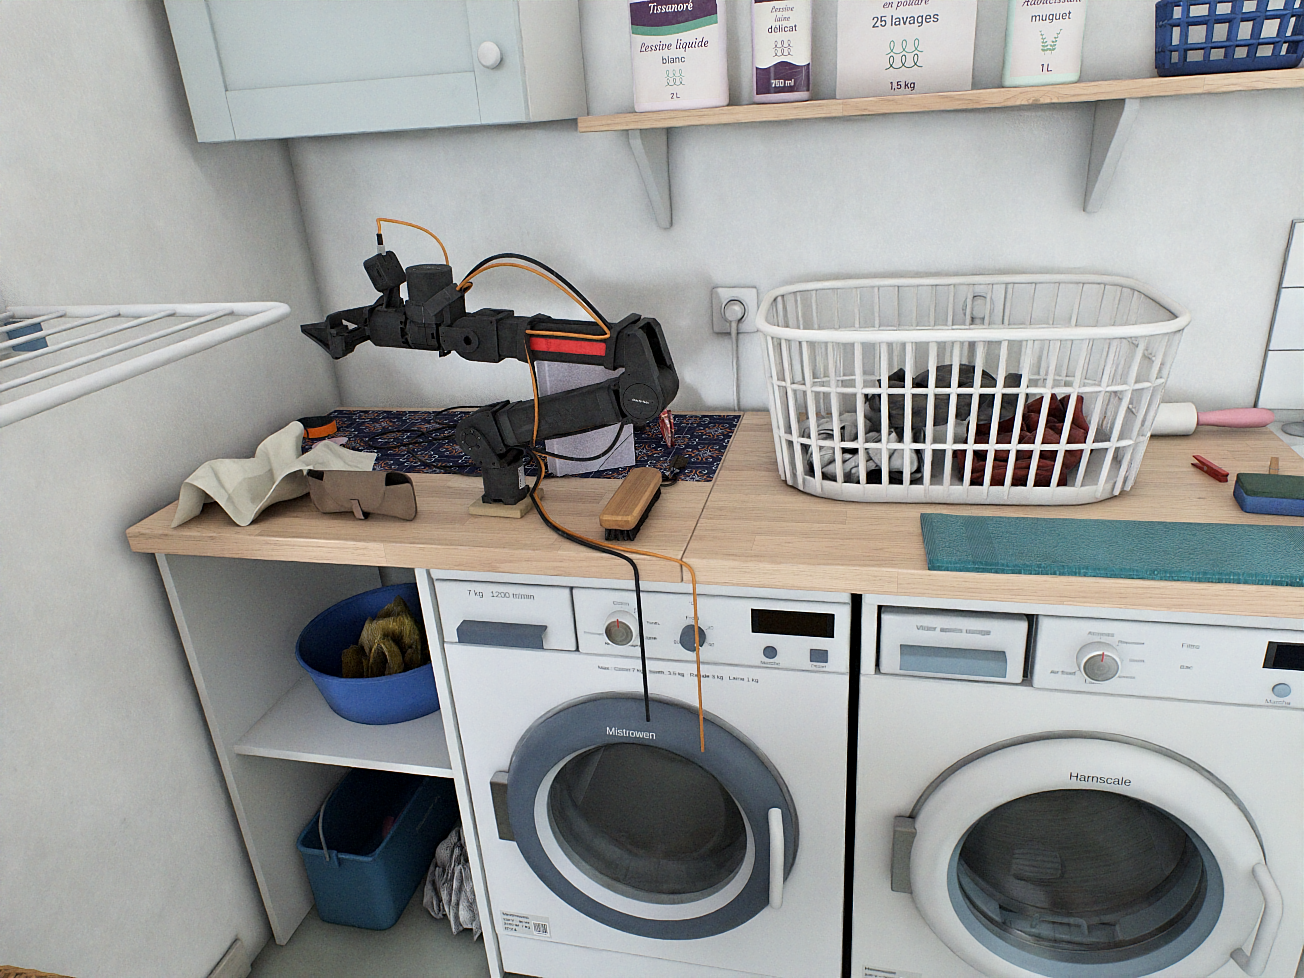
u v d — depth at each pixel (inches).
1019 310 61.01
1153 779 44.43
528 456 60.27
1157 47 50.49
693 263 64.71
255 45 53.94
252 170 64.34
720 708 50.78
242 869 65.78
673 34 53.56
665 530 48.56
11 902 47.97
